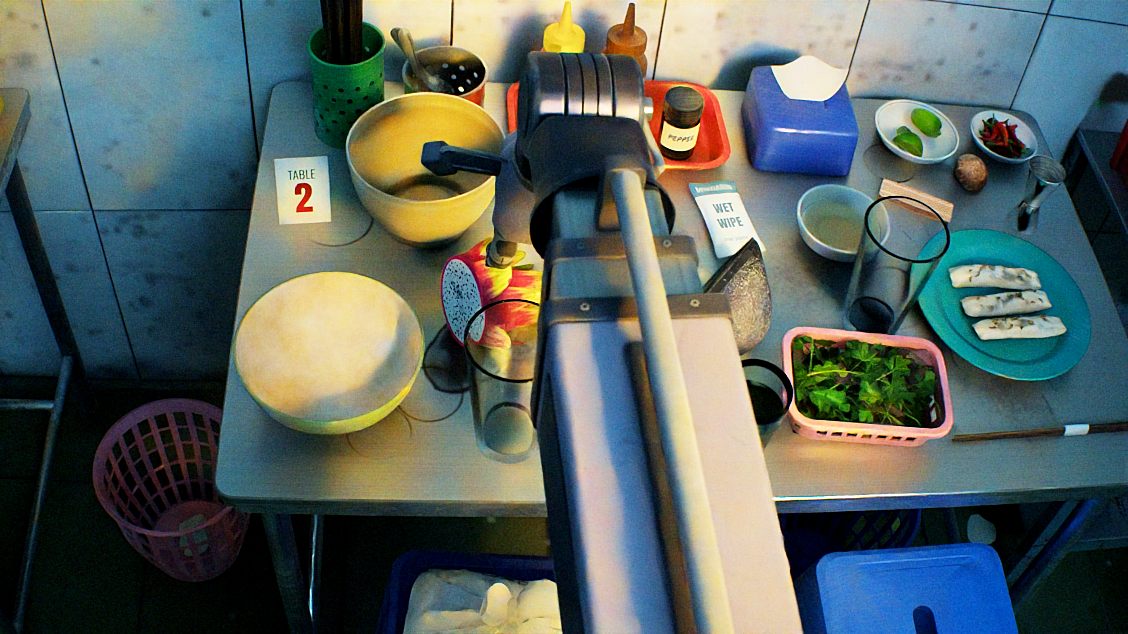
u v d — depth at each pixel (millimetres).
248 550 1780
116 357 1914
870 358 1154
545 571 1304
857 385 1160
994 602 1297
